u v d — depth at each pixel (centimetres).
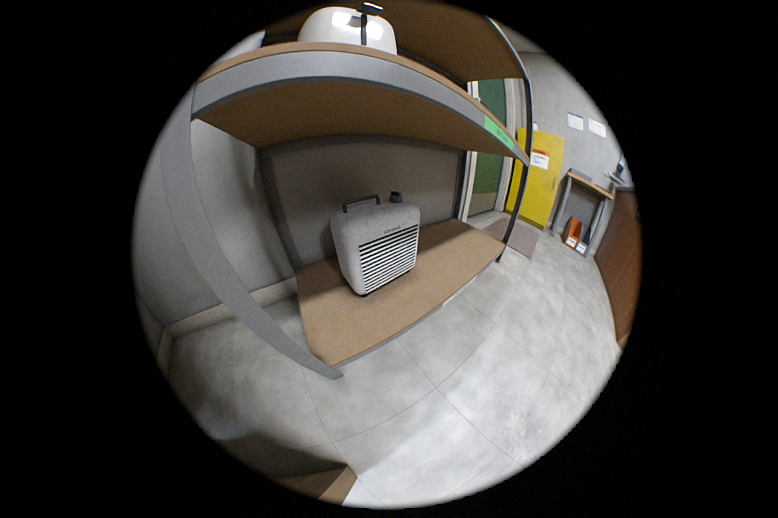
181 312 18.6
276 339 13.0
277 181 32.9
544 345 26.3
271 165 29.2
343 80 5.8
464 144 44.6
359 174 46.2
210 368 16.5
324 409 21.2
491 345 33.5
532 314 38.3
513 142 21.7
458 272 46.1
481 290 53.0
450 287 40.9
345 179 44.6
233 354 26.0
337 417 19.9
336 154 38.6
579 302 32.1
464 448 10.3
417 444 14.0
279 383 24.2
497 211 142.9
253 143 18.1
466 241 63.0
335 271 48.1
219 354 23.1
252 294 41.4
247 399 15.8
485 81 48.2
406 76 6.9
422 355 34.9
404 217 32.9
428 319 44.9
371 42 5.9
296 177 35.7
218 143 15.4
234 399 13.3
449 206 81.6
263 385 21.9
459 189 77.1
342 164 41.3
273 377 25.2
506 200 143.3
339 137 34.7
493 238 65.6
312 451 10.0
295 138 27.1
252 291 41.7
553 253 71.4
